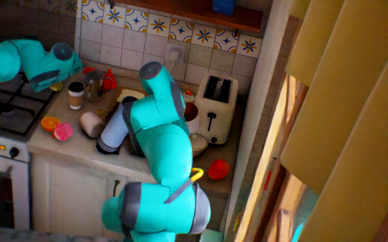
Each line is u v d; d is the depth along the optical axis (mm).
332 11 301
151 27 2423
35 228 2421
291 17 1289
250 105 2136
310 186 254
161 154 1301
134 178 2151
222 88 2363
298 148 254
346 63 221
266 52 1877
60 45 1896
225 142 2280
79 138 2170
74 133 2189
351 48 218
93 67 2575
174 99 1580
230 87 2290
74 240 1924
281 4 1657
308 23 319
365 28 210
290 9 424
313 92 241
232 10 2198
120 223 1536
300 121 251
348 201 159
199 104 2182
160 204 1260
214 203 2155
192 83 2551
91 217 2318
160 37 2444
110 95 2439
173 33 2422
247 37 2374
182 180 1308
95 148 2138
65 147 2113
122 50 2512
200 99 2185
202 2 2271
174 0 2243
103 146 2090
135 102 1610
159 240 1328
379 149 147
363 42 212
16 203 2318
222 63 2465
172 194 1274
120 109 2005
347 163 160
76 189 2240
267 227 948
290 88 1171
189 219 1277
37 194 2296
